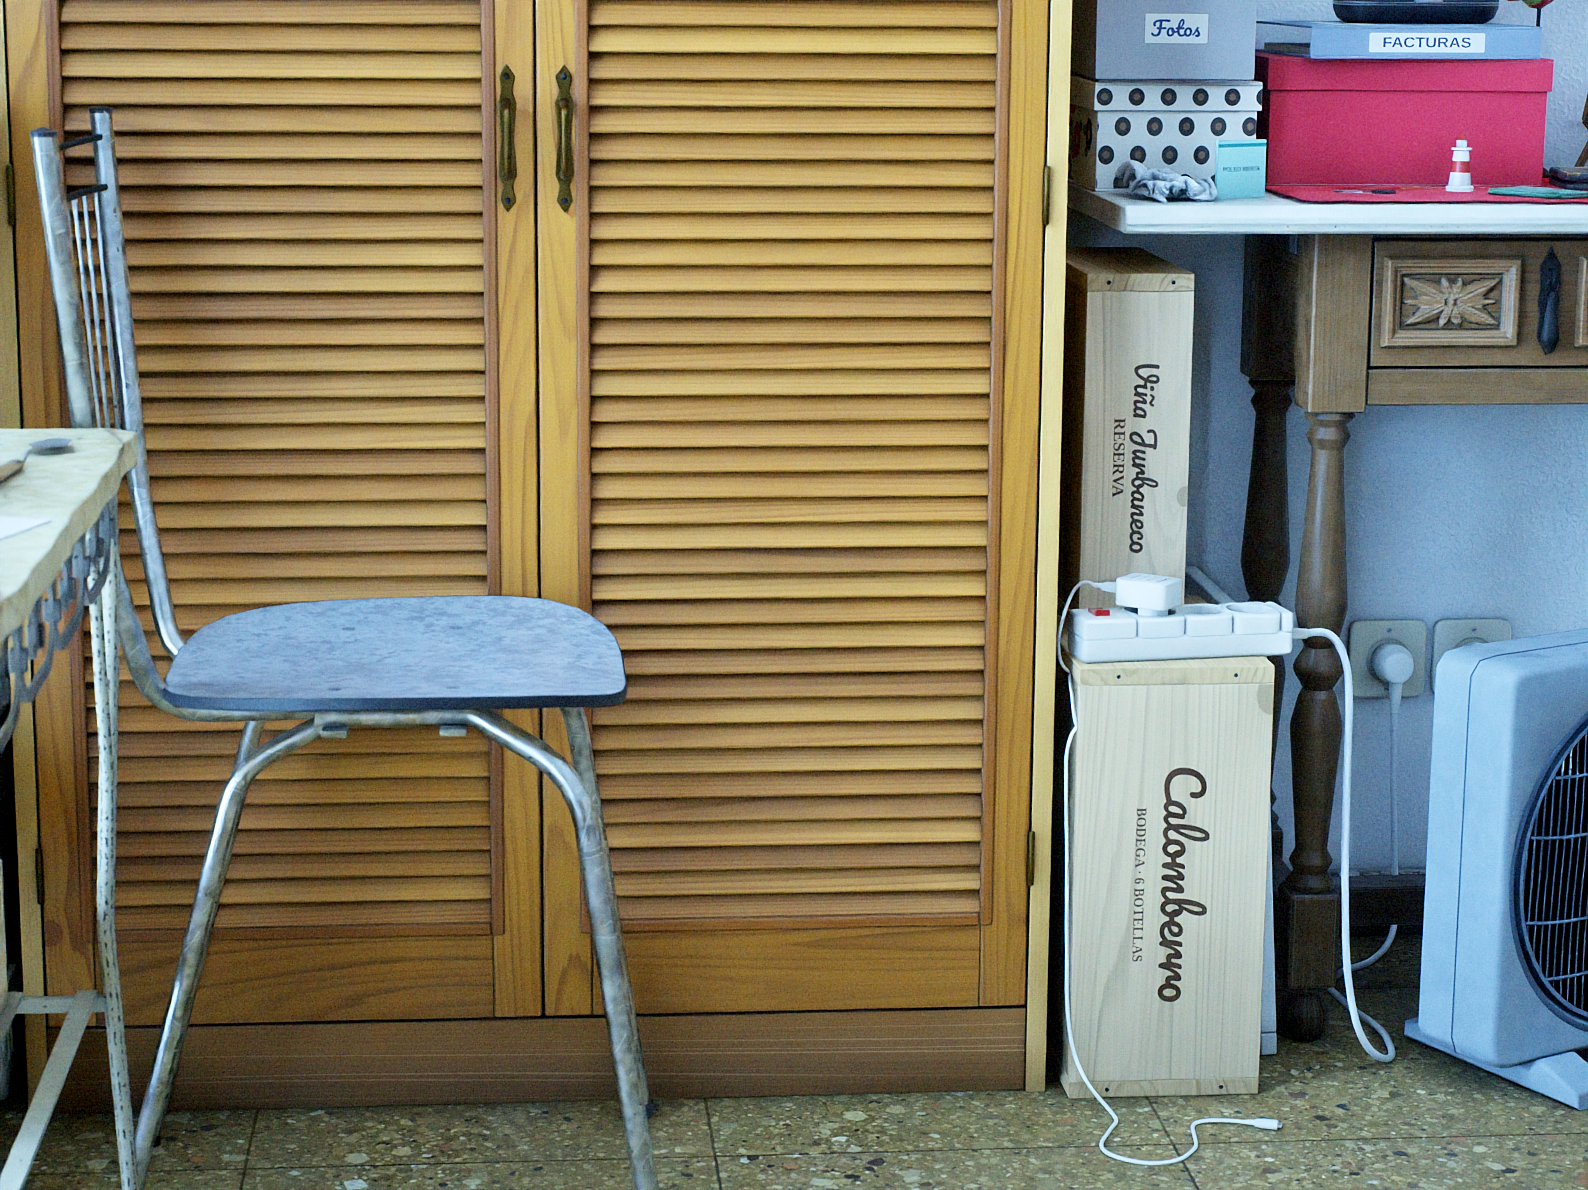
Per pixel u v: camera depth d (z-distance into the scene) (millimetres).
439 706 2345
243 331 2676
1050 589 2777
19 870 2745
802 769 2792
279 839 2768
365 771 2759
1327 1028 3045
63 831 2741
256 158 2644
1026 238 2713
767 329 2716
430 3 2639
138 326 2670
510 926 2795
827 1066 2852
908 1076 2861
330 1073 2811
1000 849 2821
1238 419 3213
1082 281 2851
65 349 2304
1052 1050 2936
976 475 2761
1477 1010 2859
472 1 2642
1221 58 2889
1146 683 2782
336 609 2673
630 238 2685
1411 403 2882
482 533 2731
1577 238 3108
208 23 2629
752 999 2829
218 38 2625
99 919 2348
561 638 2616
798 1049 2846
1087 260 2945
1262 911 2834
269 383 2687
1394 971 3216
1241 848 2820
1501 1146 2748
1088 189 2947
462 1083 2824
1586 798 2868
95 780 2737
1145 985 2838
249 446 2691
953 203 2706
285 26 2634
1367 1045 2916
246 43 2625
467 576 2741
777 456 2740
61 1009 2365
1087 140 2950
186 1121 2783
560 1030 2822
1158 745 2794
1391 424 3229
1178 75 2890
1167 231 2769
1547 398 2893
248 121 2640
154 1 2618
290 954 2782
